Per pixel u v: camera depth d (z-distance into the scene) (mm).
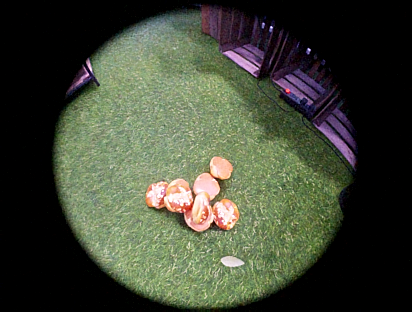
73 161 587
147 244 457
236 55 873
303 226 474
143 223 487
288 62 755
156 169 580
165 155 606
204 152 599
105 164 582
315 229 475
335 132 627
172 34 1068
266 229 476
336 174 554
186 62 864
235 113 697
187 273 425
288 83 764
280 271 414
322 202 516
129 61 898
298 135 637
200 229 428
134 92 760
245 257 448
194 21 1187
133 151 614
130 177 562
